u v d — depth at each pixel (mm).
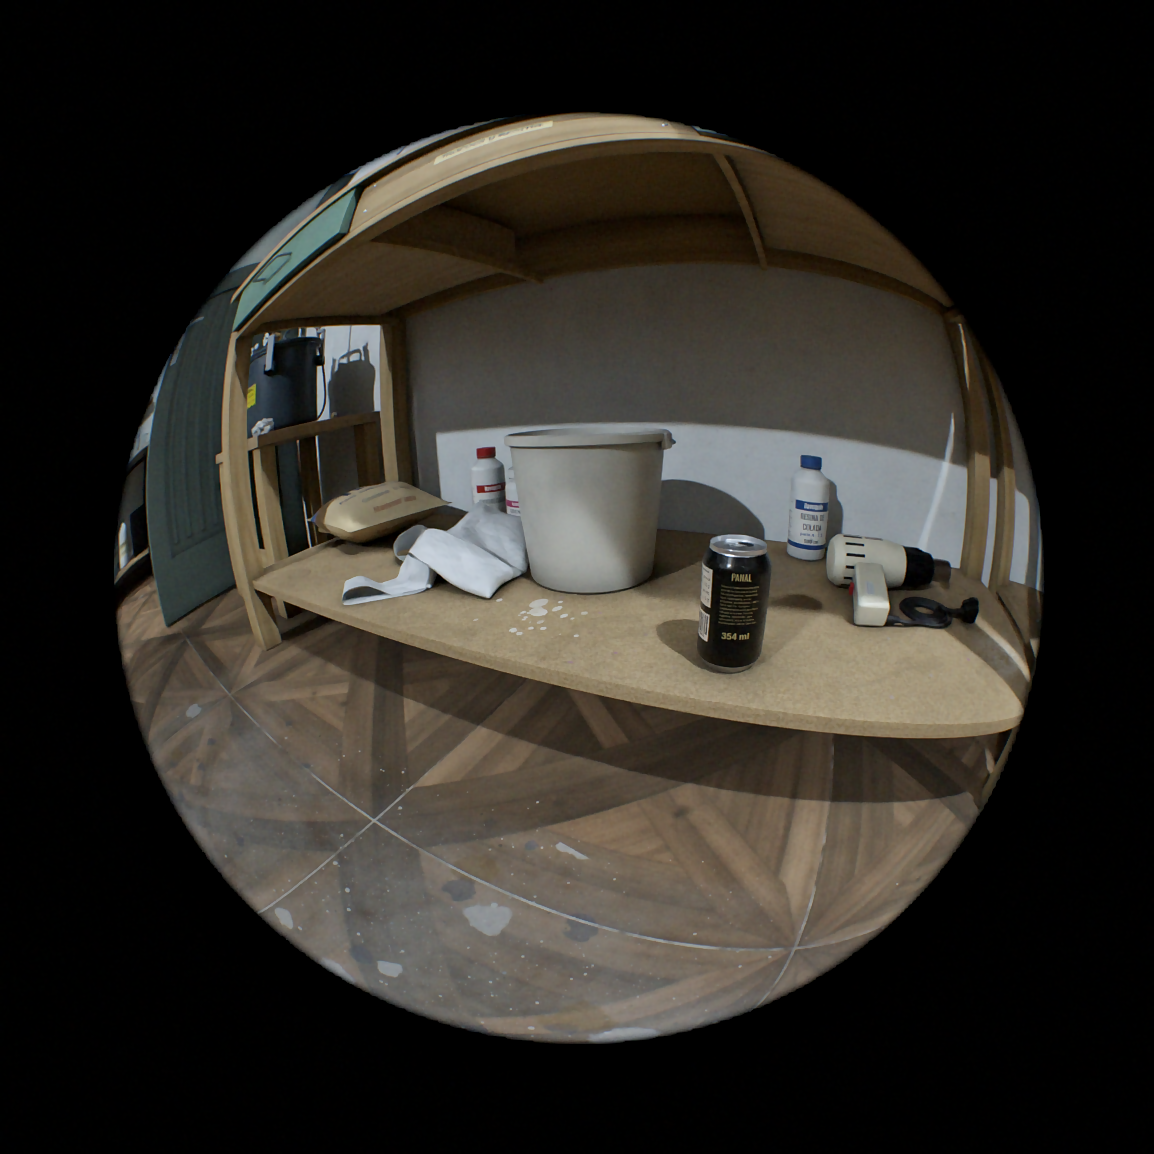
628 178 472
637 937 294
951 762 386
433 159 276
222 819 335
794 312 669
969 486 571
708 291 728
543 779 514
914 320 528
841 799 413
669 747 557
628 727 603
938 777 374
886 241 268
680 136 184
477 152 260
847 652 434
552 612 577
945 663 371
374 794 470
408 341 1061
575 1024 179
